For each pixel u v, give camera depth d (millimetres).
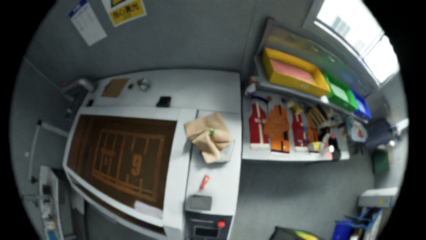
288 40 458
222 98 718
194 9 390
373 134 613
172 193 512
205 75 793
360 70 297
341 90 502
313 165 1472
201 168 573
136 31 484
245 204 1343
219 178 554
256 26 442
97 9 217
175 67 839
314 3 166
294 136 796
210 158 547
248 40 546
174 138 613
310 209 1194
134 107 691
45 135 646
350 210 924
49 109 706
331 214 1051
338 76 498
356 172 1254
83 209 1010
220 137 578
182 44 627
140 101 726
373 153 1293
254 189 1413
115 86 802
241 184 1447
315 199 1247
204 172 565
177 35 557
